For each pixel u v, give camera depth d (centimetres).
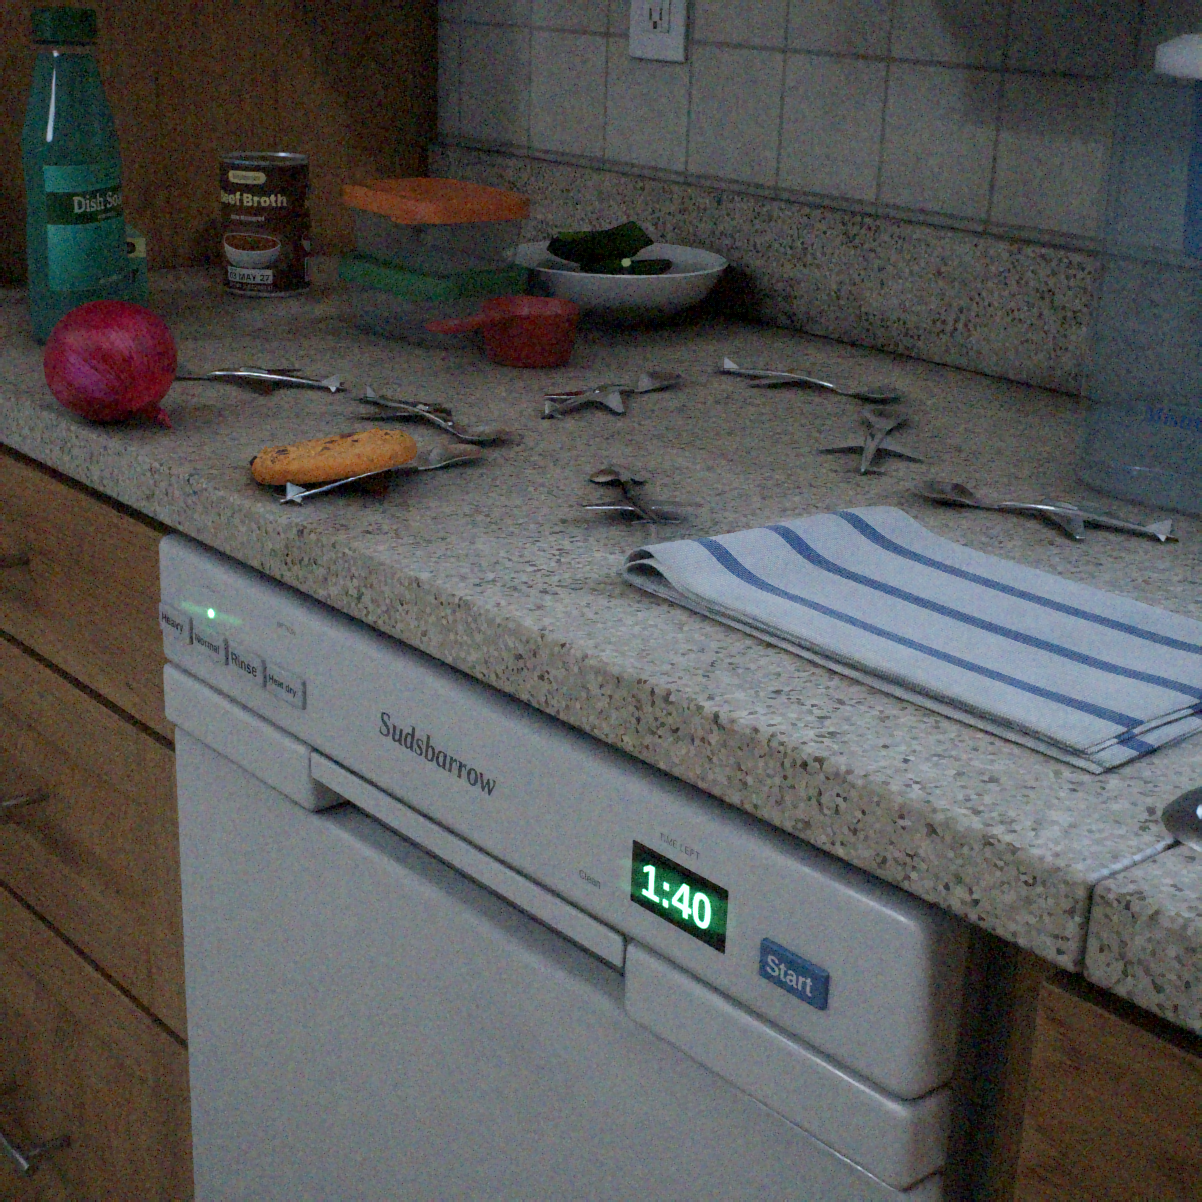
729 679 80.4
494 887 92.3
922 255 142.5
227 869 115.2
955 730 75.9
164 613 113.1
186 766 116.8
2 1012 156.7
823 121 149.1
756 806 76.1
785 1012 77.5
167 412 121.2
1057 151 133.2
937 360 143.3
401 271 141.8
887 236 144.7
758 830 77.7
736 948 79.1
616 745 82.3
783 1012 77.6
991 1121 78.2
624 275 144.8
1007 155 136.5
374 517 100.9
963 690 77.8
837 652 81.8
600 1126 90.2
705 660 82.4
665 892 81.9
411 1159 104.7
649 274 151.3
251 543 103.5
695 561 90.7
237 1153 121.8
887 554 95.7
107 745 130.3
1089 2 129.0
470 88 182.3
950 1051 74.0
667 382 131.3
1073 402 132.8
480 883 99.1
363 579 95.4
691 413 125.8
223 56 170.4
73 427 118.0
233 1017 118.5
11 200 161.4
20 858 146.7
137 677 124.5
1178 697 77.9
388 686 96.1
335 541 97.0
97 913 137.2
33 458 133.9
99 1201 148.0
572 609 88.1
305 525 99.3
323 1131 112.1
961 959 72.7
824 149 149.6
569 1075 91.4
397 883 100.2
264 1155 118.9
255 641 105.8
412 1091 103.2
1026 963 73.4
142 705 124.8
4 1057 158.4
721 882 79.1
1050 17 131.6
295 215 159.2
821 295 151.0
